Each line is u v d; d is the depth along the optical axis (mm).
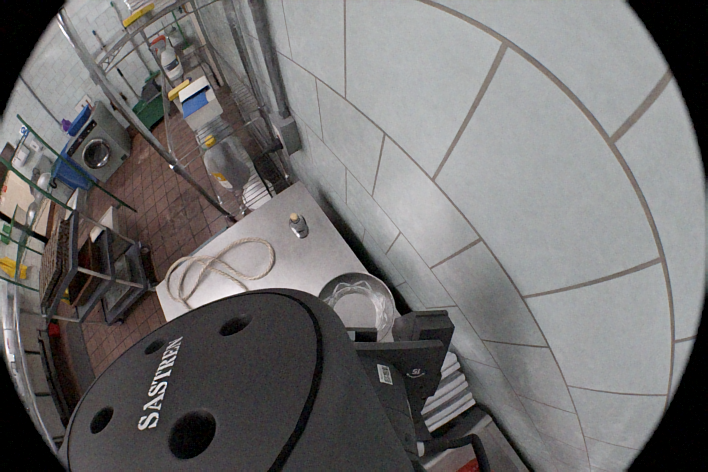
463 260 245
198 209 1584
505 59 78
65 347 990
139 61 1345
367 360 108
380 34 138
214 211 1575
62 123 827
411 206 285
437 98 144
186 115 508
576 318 112
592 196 73
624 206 53
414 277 427
